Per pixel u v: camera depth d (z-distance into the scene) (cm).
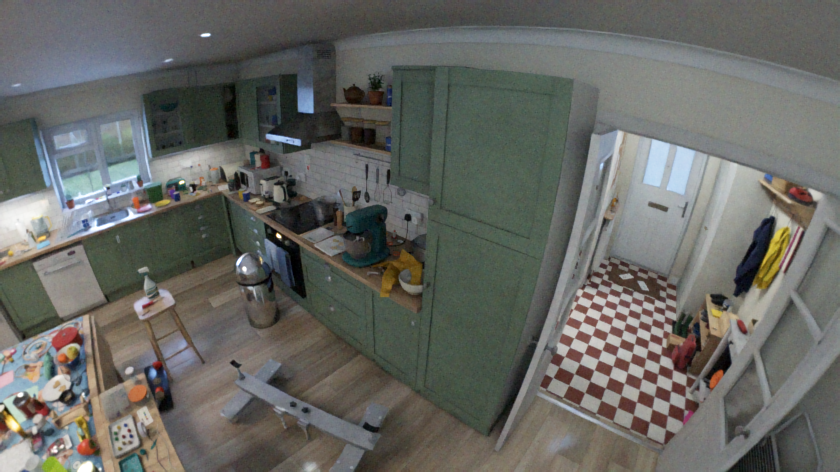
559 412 212.3
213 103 341.2
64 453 84.3
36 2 44.4
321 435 194.7
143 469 92.1
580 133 124.9
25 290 201.4
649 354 257.3
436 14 138.5
